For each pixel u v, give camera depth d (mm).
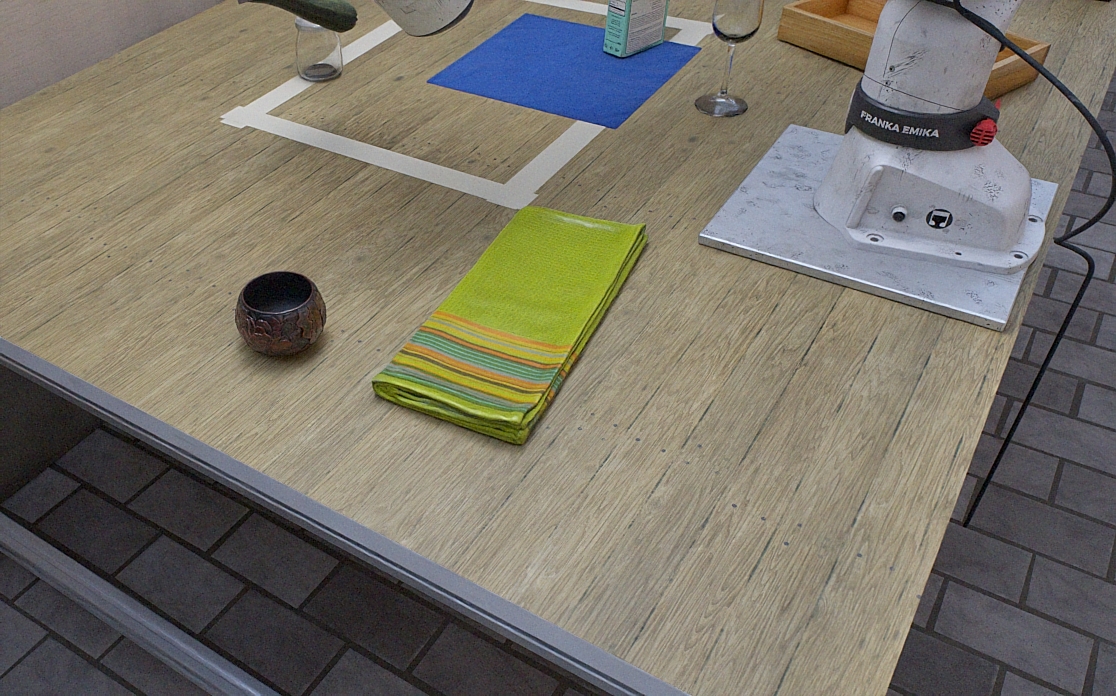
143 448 1919
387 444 877
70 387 996
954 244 1020
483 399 886
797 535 775
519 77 1436
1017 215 989
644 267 1060
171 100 1443
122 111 1424
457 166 1249
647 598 737
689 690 678
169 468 1873
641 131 1293
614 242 1071
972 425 855
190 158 1304
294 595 1631
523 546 781
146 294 1073
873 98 999
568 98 1376
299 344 953
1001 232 992
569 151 1262
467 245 1111
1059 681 1440
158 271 1105
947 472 816
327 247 1124
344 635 1568
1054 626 1509
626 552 771
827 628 709
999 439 1813
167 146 1334
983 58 936
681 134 1281
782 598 731
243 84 1472
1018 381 1927
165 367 976
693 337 966
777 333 964
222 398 936
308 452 874
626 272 1038
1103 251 2233
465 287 1025
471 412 866
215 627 1591
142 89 1478
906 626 707
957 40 922
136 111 1422
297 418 909
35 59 1571
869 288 999
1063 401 1878
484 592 756
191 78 1499
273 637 1570
